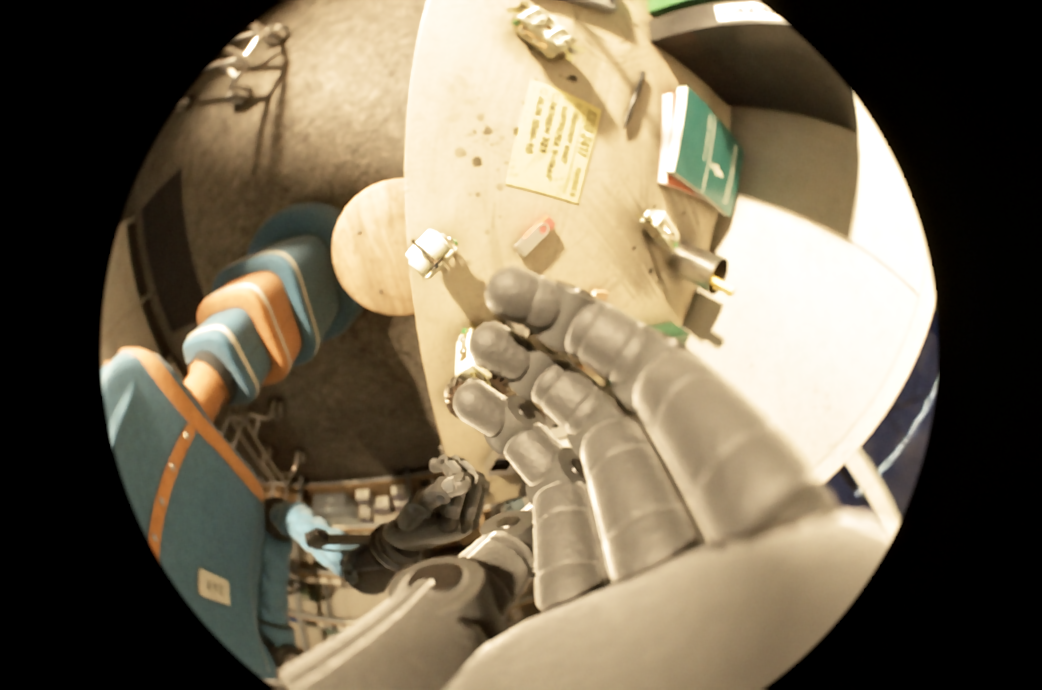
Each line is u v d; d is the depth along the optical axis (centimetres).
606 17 10.8
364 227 41.5
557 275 34.8
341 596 90.6
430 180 21.9
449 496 17.6
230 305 27.2
